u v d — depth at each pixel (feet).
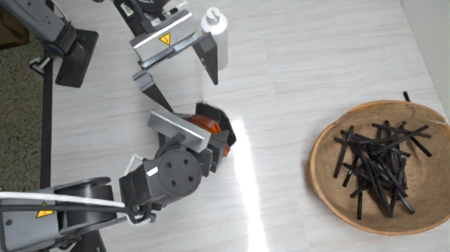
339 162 2.110
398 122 2.163
